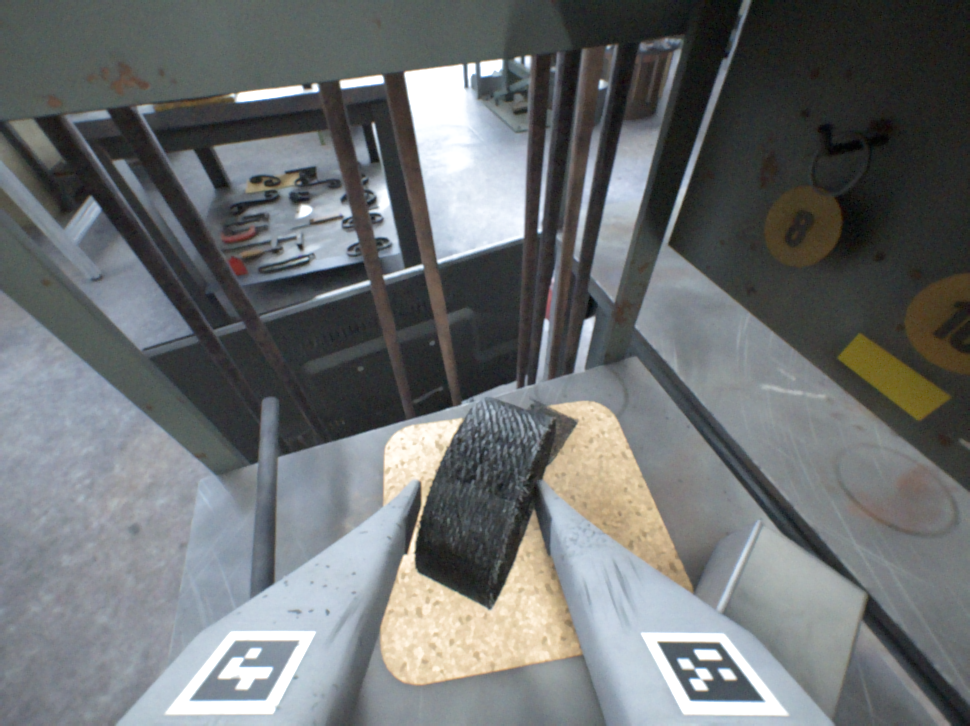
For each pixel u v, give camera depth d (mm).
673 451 338
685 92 235
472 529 157
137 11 155
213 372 891
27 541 1177
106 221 2498
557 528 137
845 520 286
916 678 265
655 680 76
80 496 1264
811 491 300
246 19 165
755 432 336
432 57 193
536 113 291
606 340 389
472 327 1136
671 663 79
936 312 155
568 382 393
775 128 213
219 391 930
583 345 1608
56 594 1078
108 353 239
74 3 149
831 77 184
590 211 314
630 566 112
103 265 2160
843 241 196
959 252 159
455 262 981
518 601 265
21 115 165
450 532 159
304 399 391
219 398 942
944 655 234
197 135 1256
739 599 218
